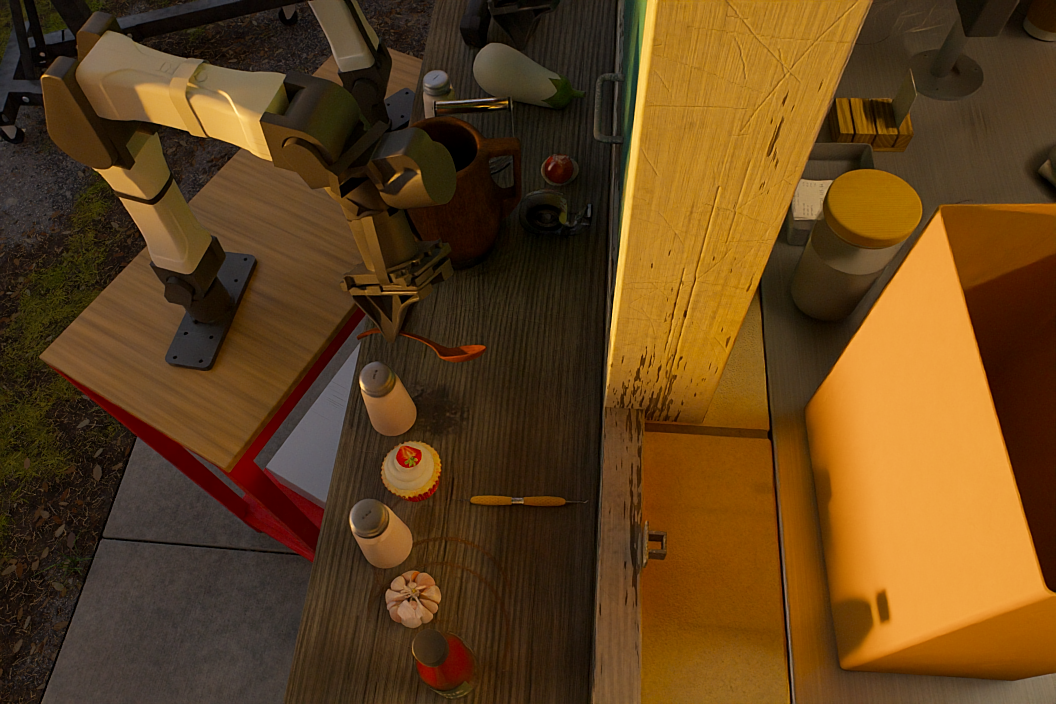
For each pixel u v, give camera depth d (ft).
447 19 4.180
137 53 2.212
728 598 2.600
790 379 2.984
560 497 2.814
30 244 7.599
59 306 7.199
